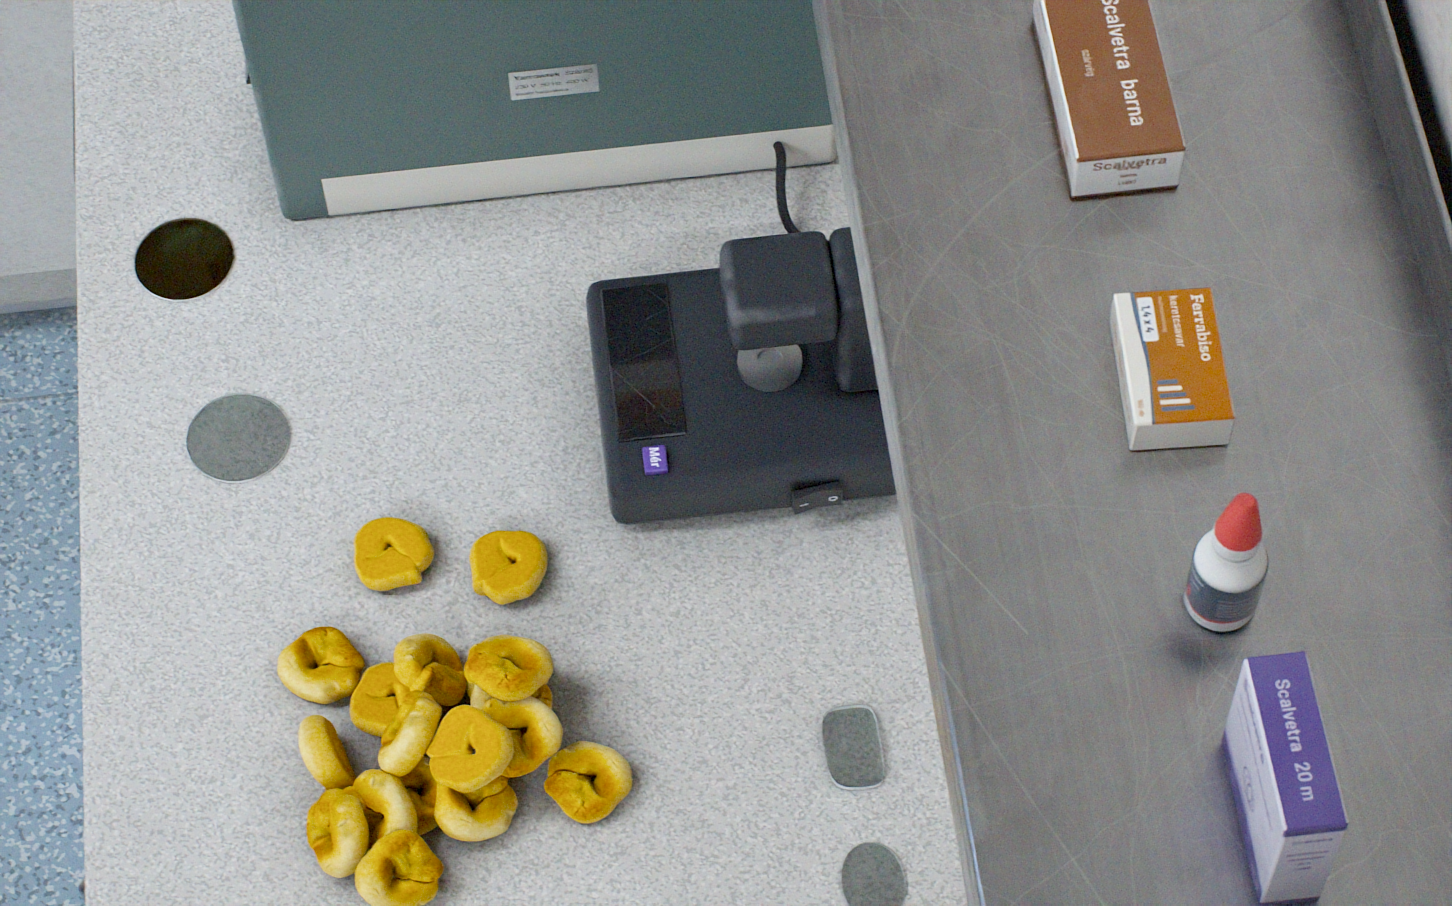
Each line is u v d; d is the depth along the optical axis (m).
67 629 2.900
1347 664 1.035
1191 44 1.172
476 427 1.936
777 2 1.885
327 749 1.773
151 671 1.853
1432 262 1.097
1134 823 1.007
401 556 1.867
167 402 1.951
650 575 1.879
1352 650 1.037
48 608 2.912
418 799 1.788
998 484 1.074
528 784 1.808
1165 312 1.088
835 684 1.837
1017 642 1.042
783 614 1.863
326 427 1.939
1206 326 1.085
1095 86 1.132
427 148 1.969
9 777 2.822
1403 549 1.057
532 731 1.780
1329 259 1.120
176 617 1.871
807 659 1.846
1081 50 1.140
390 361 1.963
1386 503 1.067
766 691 1.836
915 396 1.094
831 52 1.176
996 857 1.002
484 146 1.974
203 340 1.975
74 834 2.791
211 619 1.870
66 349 3.063
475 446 1.929
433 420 1.940
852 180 1.146
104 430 1.942
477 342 1.969
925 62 1.171
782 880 1.773
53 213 2.851
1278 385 1.092
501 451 1.927
